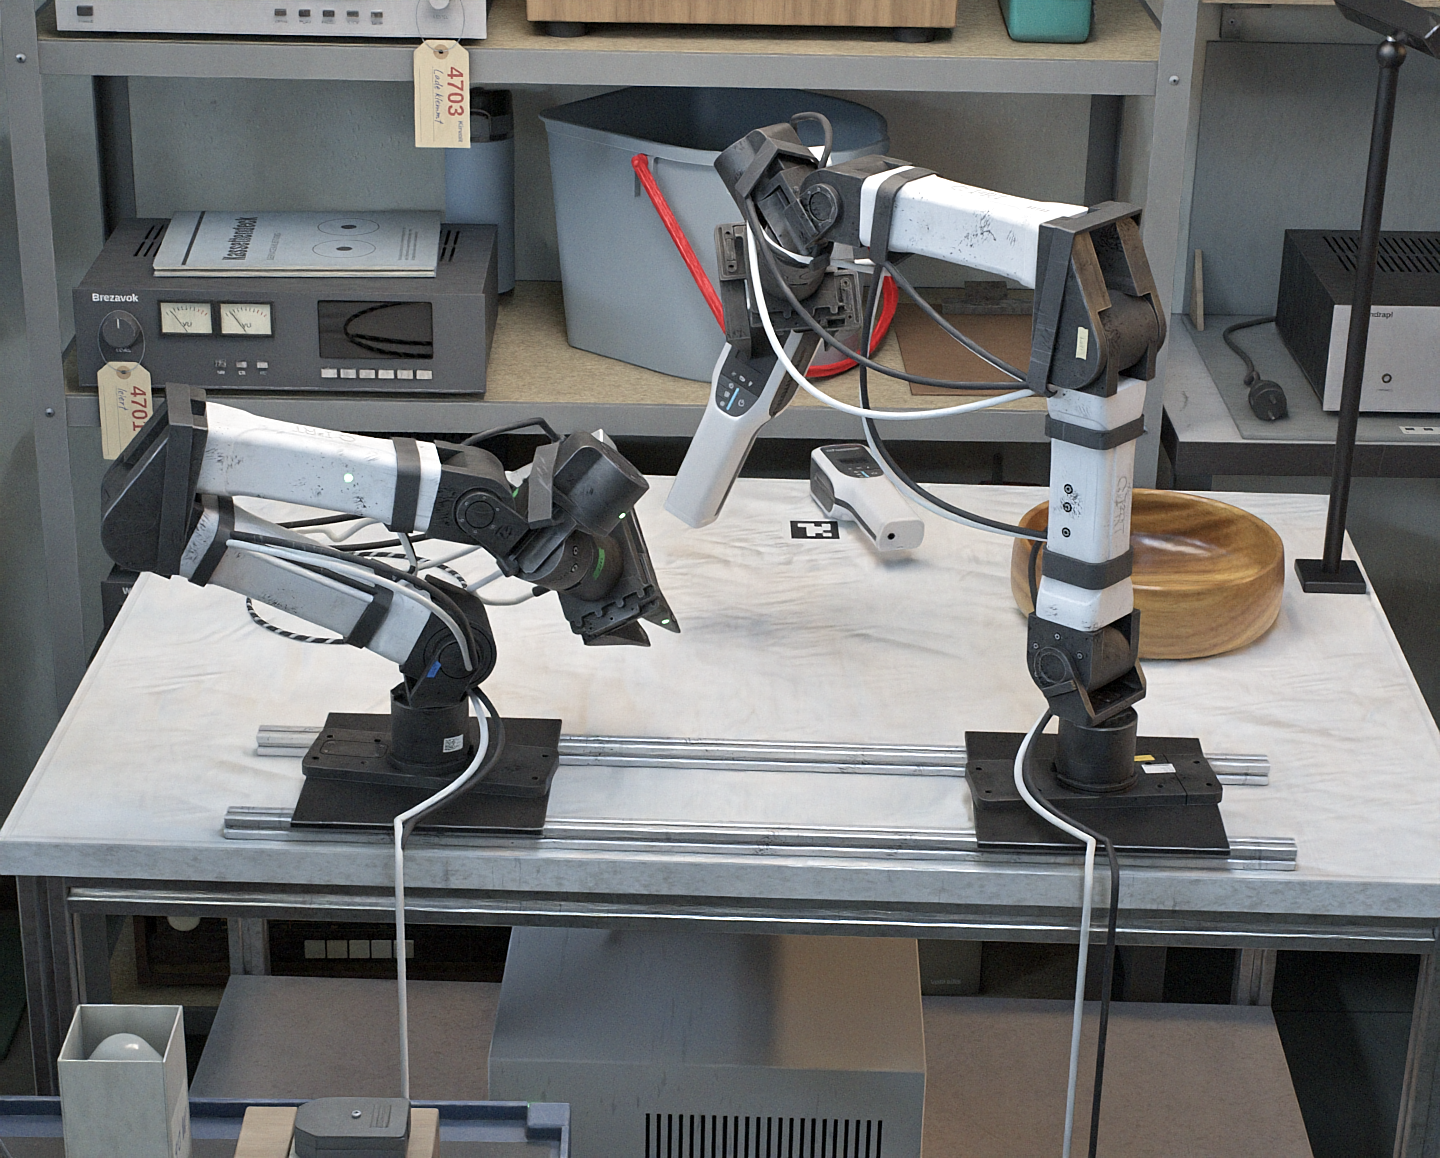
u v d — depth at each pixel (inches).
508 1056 100.78
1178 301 136.28
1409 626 143.46
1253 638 102.60
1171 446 121.92
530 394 120.28
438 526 86.01
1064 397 85.03
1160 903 87.92
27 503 139.57
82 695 97.33
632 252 121.64
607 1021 103.04
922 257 135.18
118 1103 67.49
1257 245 133.98
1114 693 89.78
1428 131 131.87
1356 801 92.31
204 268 118.55
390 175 133.15
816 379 122.89
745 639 102.83
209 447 83.59
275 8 112.38
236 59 113.14
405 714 88.77
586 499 86.90
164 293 117.08
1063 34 115.90
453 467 85.72
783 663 101.02
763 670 100.44
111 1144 67.96
